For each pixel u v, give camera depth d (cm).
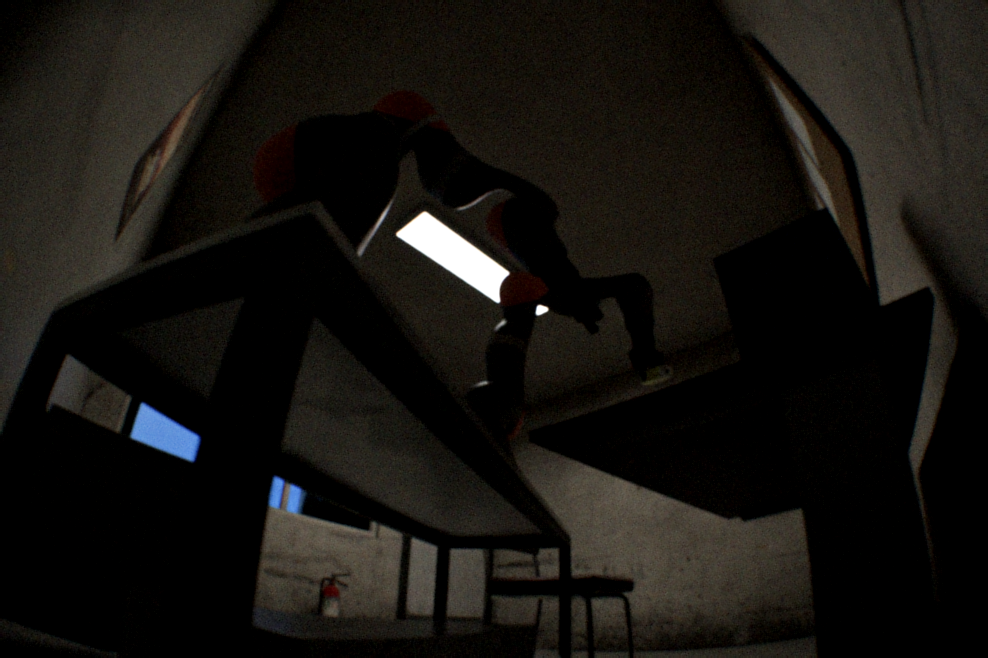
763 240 88.4
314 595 282.7
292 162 61.0
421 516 113.7
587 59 180.5
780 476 124.7
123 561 106.6
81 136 49.3
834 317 71.5
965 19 18.5
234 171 232.4
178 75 83.5
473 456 59.6
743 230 261.9
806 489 58.3
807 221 81.9
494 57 182.0
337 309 32.9
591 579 131.9
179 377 51.6
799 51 76.7
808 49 69.4
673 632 283.2
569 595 124.8
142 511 118.0
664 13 157.3
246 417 21.5
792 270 81.1
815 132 96.5
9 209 36.3
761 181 228.4
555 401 460.7
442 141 98.5
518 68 186.4
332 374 48.6
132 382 48.3
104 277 130.7
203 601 16.5
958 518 73.2
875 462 52.1
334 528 315.9
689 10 154.2
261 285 26.5
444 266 297.0
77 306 36.8
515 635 91.4
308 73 185.2
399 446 67.3
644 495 351.9
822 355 64.0
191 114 131.1
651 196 246.5
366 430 62.4
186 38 70.0
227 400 22.3
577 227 270.7
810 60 72.9
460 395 54.3
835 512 53.7
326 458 75.2
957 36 21.1
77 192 61.2
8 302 47.9
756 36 110.6
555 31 169.9
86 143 53.1
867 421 55.2
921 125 39.0
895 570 43.6
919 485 129.3
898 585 42.4
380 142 64.1
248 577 19.4
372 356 38.5
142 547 113.4
